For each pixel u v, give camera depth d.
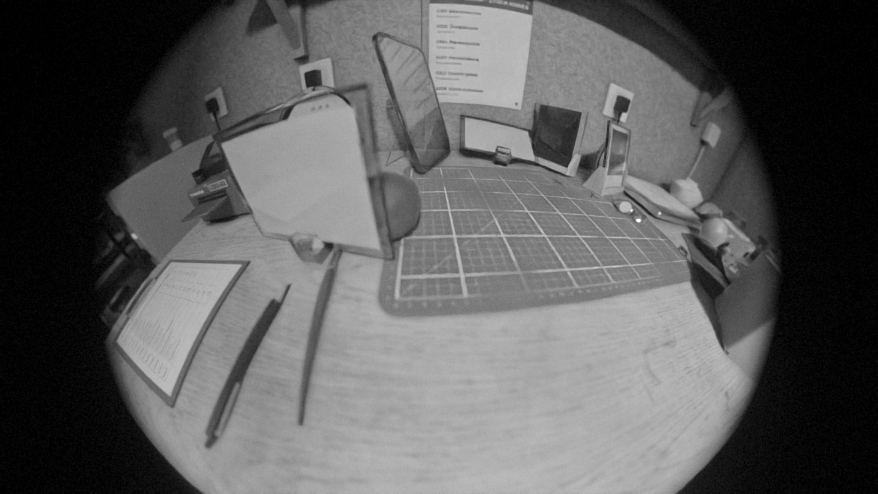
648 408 0.072
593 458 0.061
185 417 0.053
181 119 0.256
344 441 0.075
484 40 0.256
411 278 0.153
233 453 0.052
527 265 0.165
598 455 0.062
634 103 0.284
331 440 0.074
